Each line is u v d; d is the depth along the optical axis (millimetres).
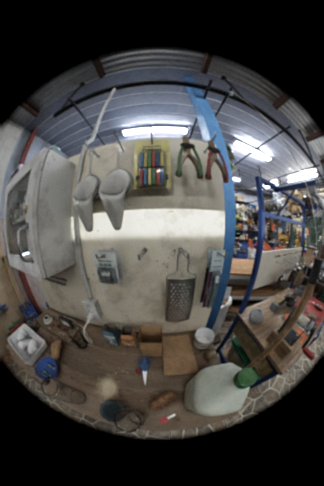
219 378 81
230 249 486
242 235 3966
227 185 429
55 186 225
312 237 1854
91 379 130
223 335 956
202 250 356
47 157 147
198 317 413
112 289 385
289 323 101
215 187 316
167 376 199
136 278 374
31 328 199
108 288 385
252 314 345
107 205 269
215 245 353
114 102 524
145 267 367
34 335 174
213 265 298
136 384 158
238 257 2510
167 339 380
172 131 1229
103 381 140
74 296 401
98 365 206
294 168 902
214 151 227
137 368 232
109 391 104
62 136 770
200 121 396
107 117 778
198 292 386
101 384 124
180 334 418
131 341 323
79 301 405
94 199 296
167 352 308
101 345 315
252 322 328
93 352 264
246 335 327
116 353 291
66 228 312
